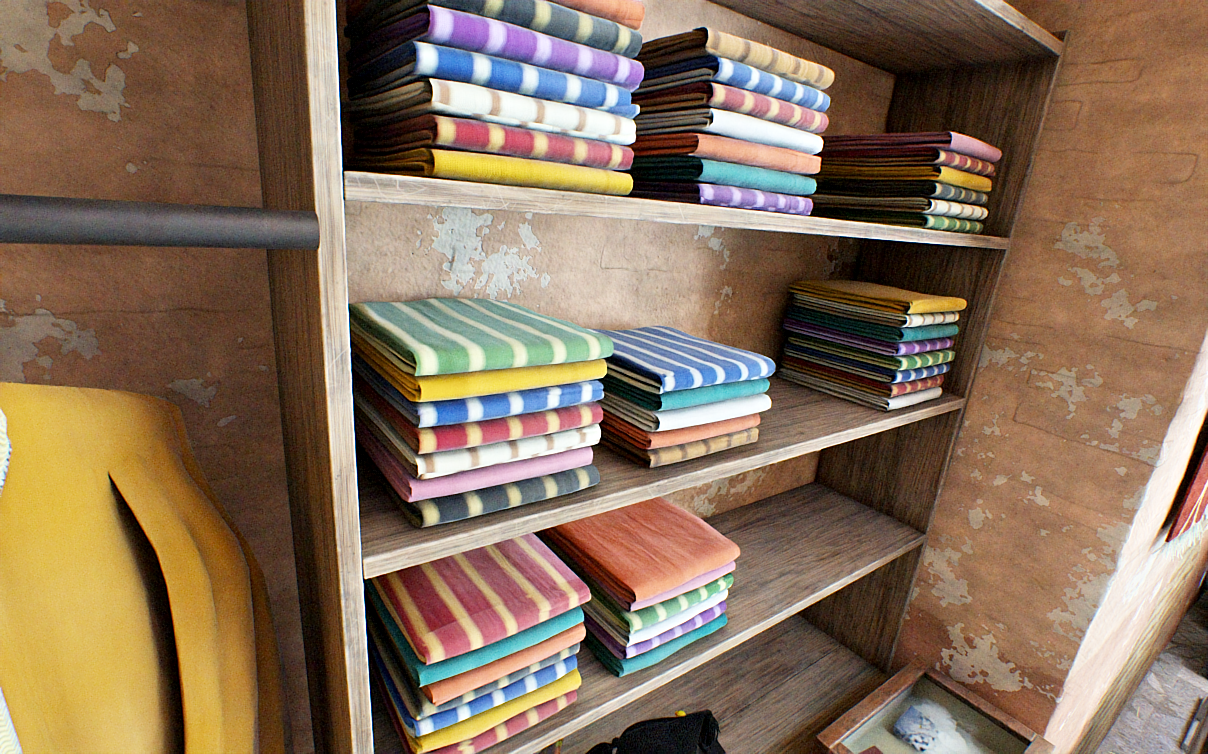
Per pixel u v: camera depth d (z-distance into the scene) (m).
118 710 0.451
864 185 1.000
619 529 0.896
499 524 0.568
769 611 0.961
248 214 0.354
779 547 1.156
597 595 0.824
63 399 0.398
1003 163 1.057
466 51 0.448
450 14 0.427
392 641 0.698
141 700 0.471
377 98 0.509
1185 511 1.193
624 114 0.546
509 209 0.478
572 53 0.489
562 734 0.719
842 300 1.056
